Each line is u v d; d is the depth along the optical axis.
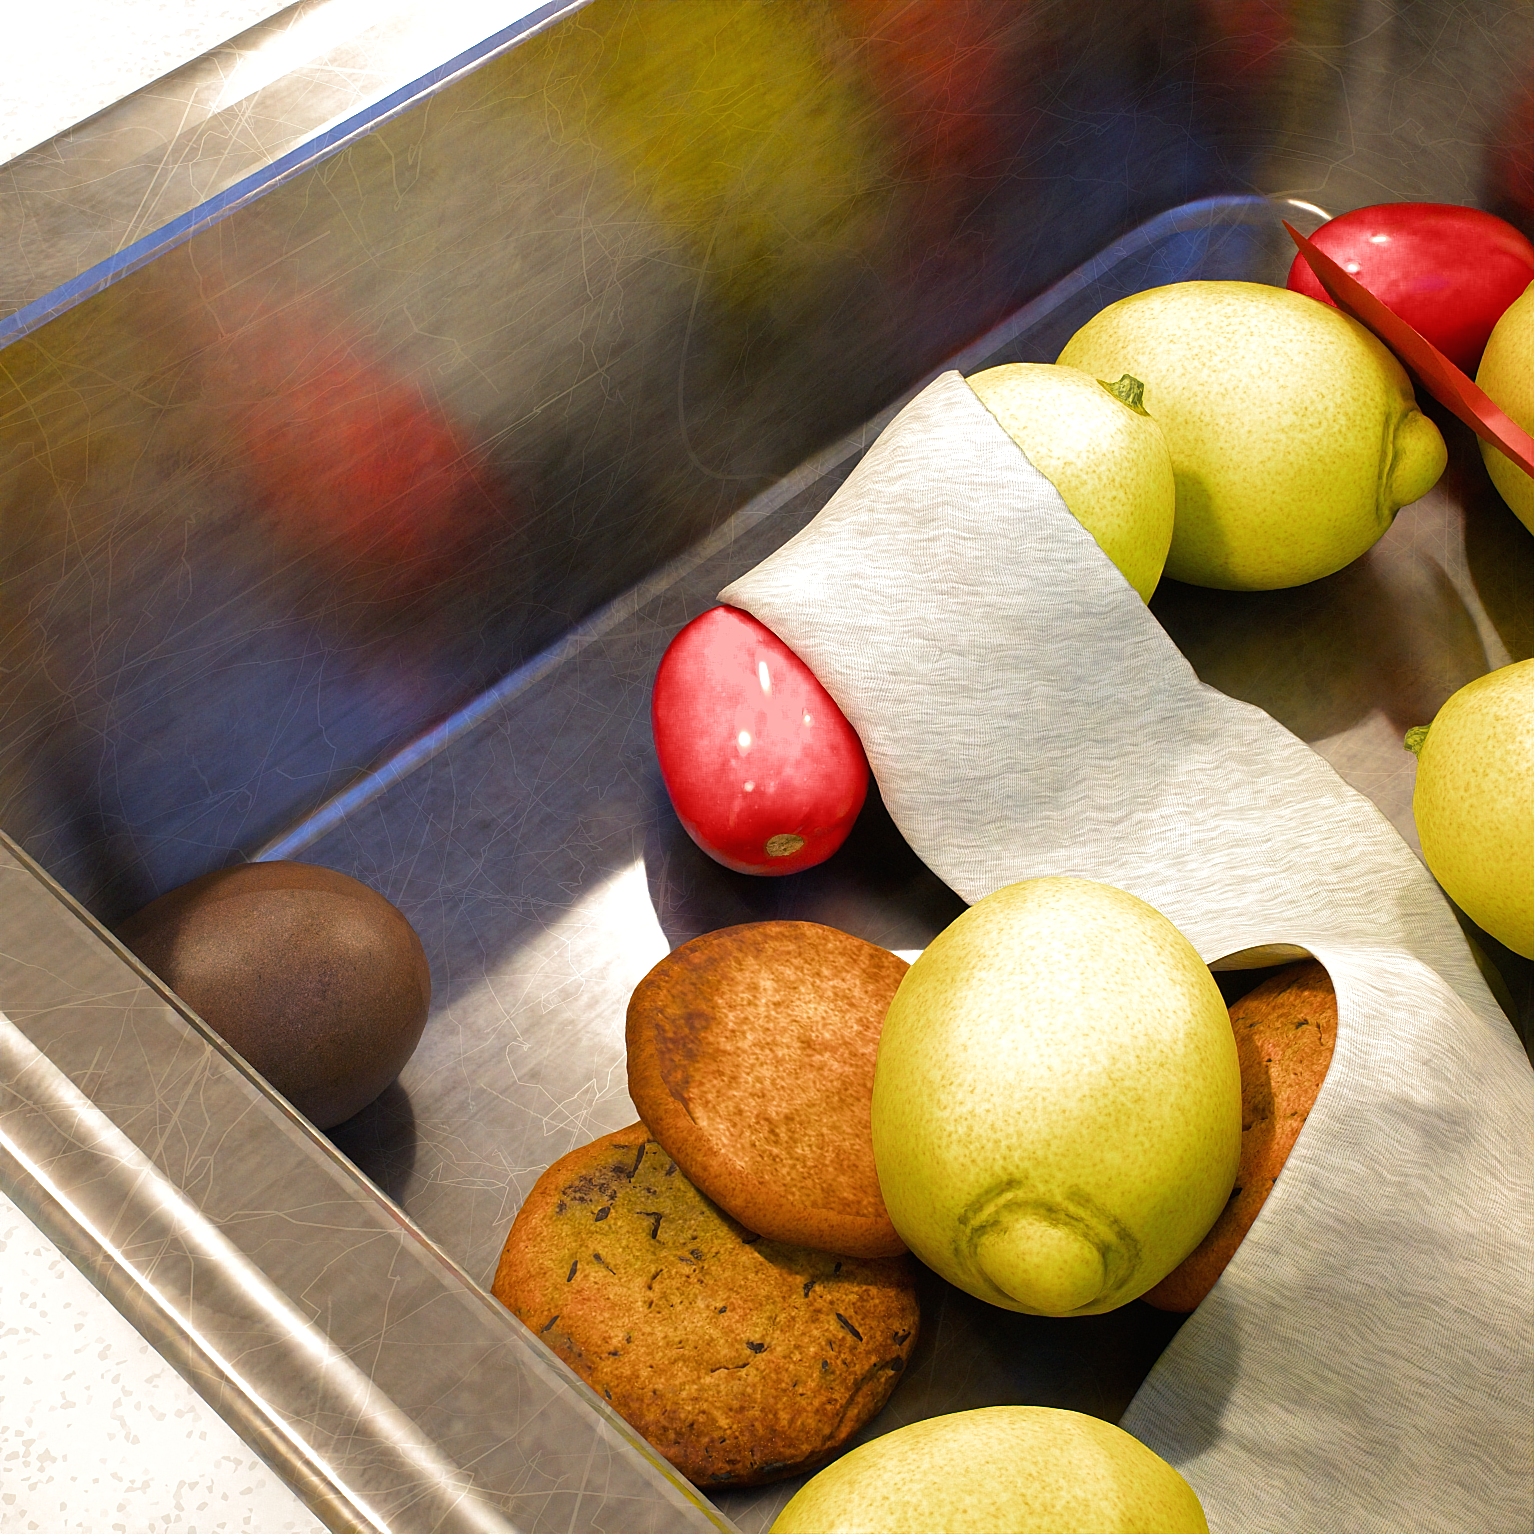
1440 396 0.714
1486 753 0.632
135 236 0.559
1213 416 0.693
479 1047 0.651
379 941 0.608
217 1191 0.430
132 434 0.580
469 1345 0.415
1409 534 0.753
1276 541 0.699
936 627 0.651
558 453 0.685
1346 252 0.752
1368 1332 0.566
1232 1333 0.572
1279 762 0.698
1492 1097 0.584
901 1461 0.516
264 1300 0.418
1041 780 0.669
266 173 0.572
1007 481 0.646
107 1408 0.411
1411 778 0.703
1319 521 0.696
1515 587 0.743
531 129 0.619
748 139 0.675
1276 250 0.820
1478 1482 0.570
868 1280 0.602
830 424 0.764
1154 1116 0.548
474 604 0.692
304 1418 0.406
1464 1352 0.565
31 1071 0.441
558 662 0.720
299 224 0.583
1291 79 0.802
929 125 0.725
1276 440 0.689
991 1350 0.607
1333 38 0.790
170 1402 0.411
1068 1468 0.517
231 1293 0.418
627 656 0.723
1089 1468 0.518
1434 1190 0.564
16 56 0.595
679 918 0.674
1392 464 0.700
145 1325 0.417
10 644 0.586
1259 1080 0.596
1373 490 0.697
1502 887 0.631
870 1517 0.507
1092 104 0.775
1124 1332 0.610
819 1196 0.594
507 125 0.613
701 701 0.659
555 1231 0.607
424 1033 0.653
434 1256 0.424
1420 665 0.726
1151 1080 0.550
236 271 0.577
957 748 0.658
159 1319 0.416
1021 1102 0.547
